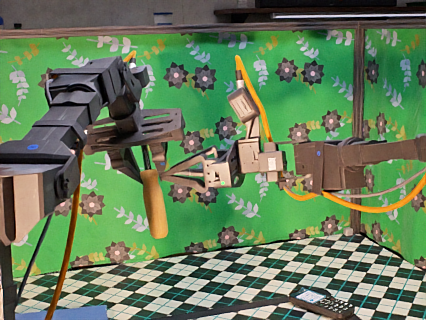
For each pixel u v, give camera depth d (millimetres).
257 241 1619
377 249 1564
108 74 752
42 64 1367
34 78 1367
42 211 493
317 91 1585
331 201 1659
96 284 1392
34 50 1355
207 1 2921
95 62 787
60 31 1340
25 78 1360
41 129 626
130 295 1330
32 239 1432
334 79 1592
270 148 872
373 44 1561
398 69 1457
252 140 888
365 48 1590
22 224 495
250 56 1513
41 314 1230
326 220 1664
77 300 1311
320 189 826
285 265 1476
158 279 1412
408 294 1299
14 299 500
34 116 1383
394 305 1250
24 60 1352
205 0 2917
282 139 1595
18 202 493
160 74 1456
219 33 1483
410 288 1328
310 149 852
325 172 825
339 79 1597
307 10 2800
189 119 1503
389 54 1484
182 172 959
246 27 1468
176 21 2897
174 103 1487
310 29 1514
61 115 657
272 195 1614
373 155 738
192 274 1436
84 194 1466
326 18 3114
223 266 1480
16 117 1368
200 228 1564
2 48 1332
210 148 948
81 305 1287
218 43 1487
